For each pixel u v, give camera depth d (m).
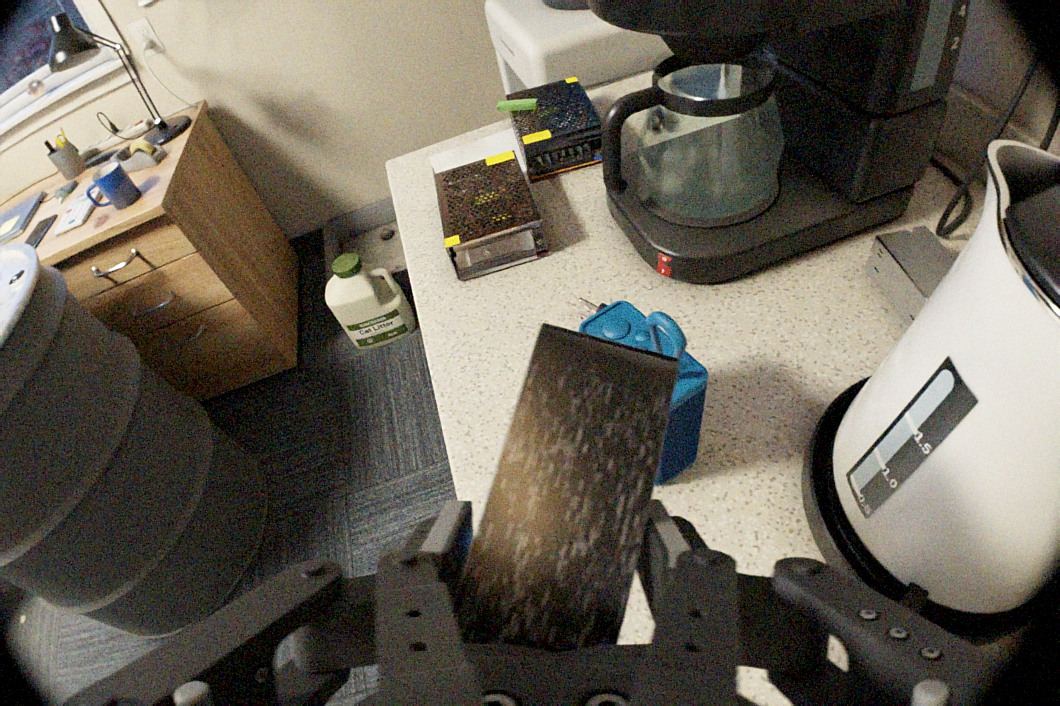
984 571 0.205
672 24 0.306
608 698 0.066
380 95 1.840
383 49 1.732
